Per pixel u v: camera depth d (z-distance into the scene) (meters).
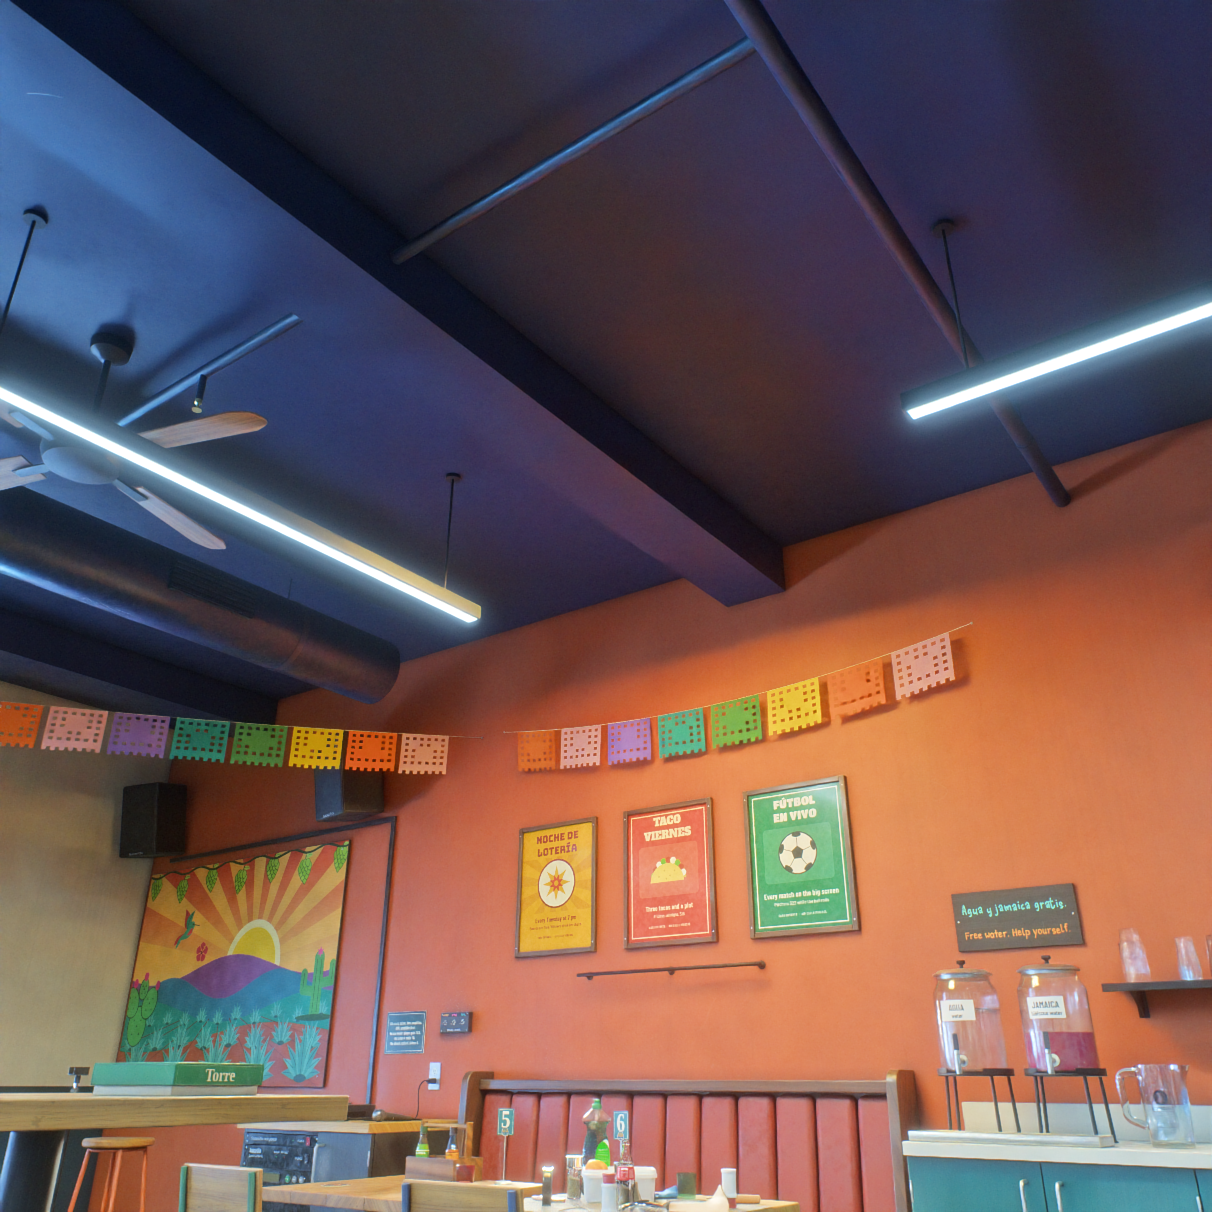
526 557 4.864
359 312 2.995
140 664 5.965
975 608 4.114
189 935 6.356
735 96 2.591
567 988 4.630
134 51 2.373
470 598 5.278
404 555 4.851
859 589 4.452
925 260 3.103
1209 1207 2.614
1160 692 3.610
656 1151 4.019
